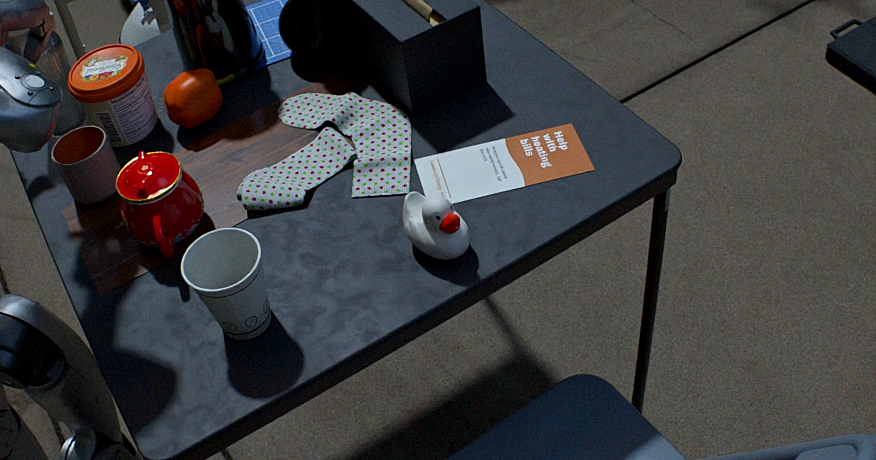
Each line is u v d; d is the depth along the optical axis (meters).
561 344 1.840
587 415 1.234
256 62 1.378
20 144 0.907
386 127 1.255
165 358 1.034
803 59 2.357
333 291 1.076
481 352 1.849
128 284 1.117
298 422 1.782
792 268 1.898
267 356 1.022
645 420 1.216
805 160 2.107
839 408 1.660
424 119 1.263
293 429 1.772
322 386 1.022
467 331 1.887
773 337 1.789
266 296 1.028
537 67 1.314
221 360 1.025
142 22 2.184
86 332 1.073
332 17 1.322
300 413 1.795
